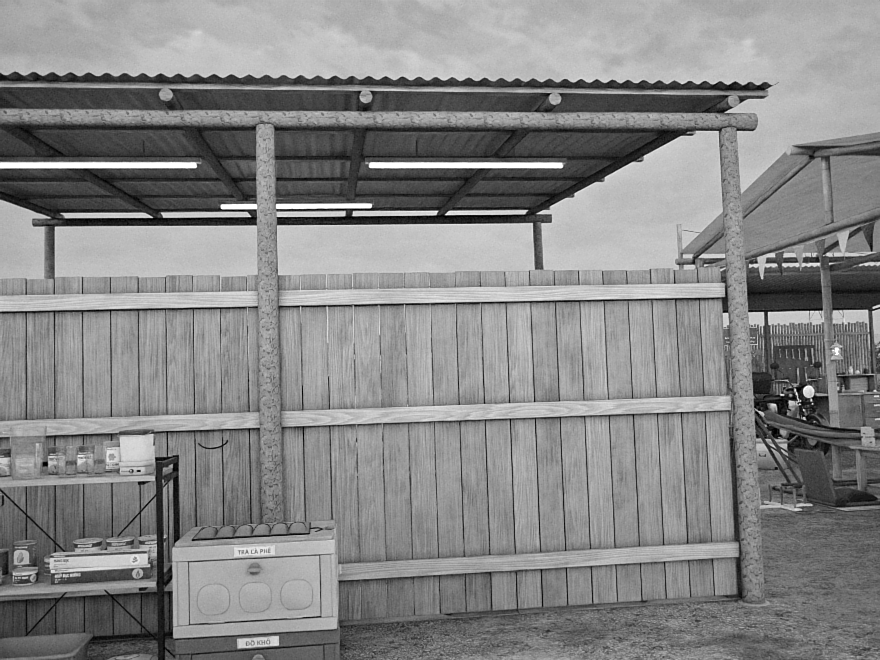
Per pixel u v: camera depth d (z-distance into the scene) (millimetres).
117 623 3915
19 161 5079
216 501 4007
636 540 4245
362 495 4093
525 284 4265
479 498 4162
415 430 4146
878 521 6473
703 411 4335
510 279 4257
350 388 4121
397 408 4107
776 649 3493
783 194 7370
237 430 4042
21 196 7239
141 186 7025
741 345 4276
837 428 8284
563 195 7327
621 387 4290
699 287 4341
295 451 4068
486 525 4157
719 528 4302
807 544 5674
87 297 3964
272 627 2881
